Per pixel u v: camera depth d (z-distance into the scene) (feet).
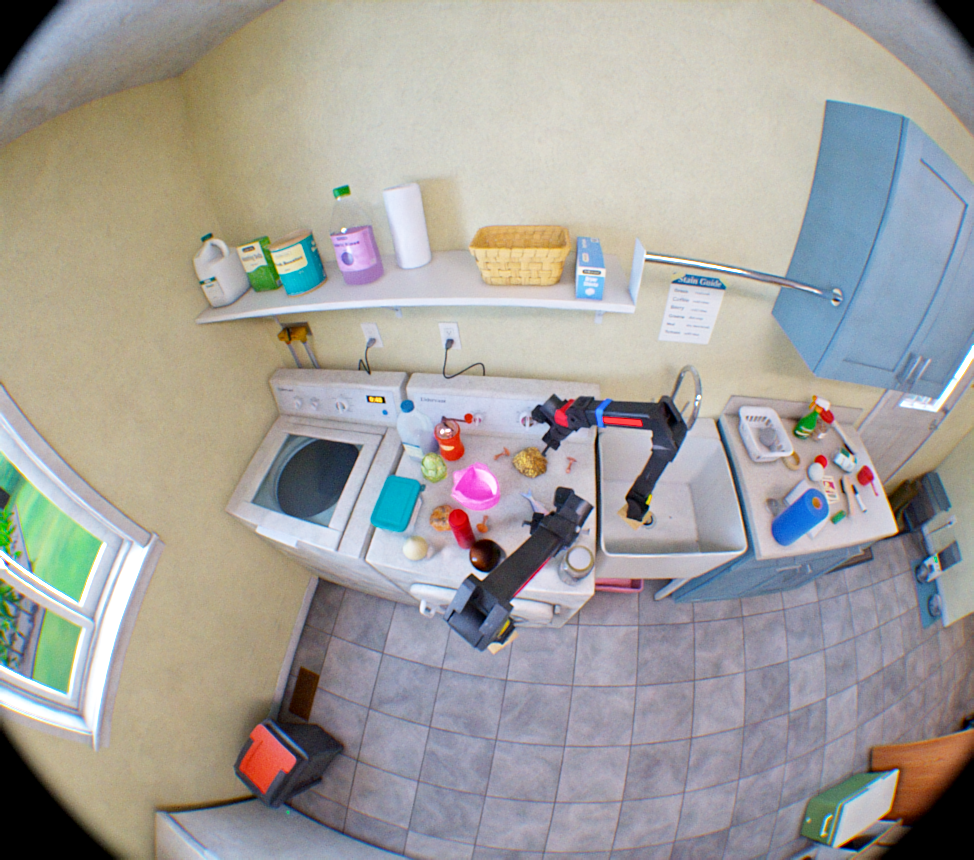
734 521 3.168
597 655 4.418
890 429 3.424
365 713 3.788
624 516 3.127
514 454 3.801
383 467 3.773
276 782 1.787
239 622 3.379
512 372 4.148
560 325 3.545
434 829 2.287
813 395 3.442
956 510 2.623
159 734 1.230
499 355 3.984
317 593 5.308
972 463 2.295
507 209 2.718
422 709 3.915
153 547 2.235
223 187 2.590
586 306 2.258
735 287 2.772
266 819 1.463
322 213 2.884
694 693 3.613
